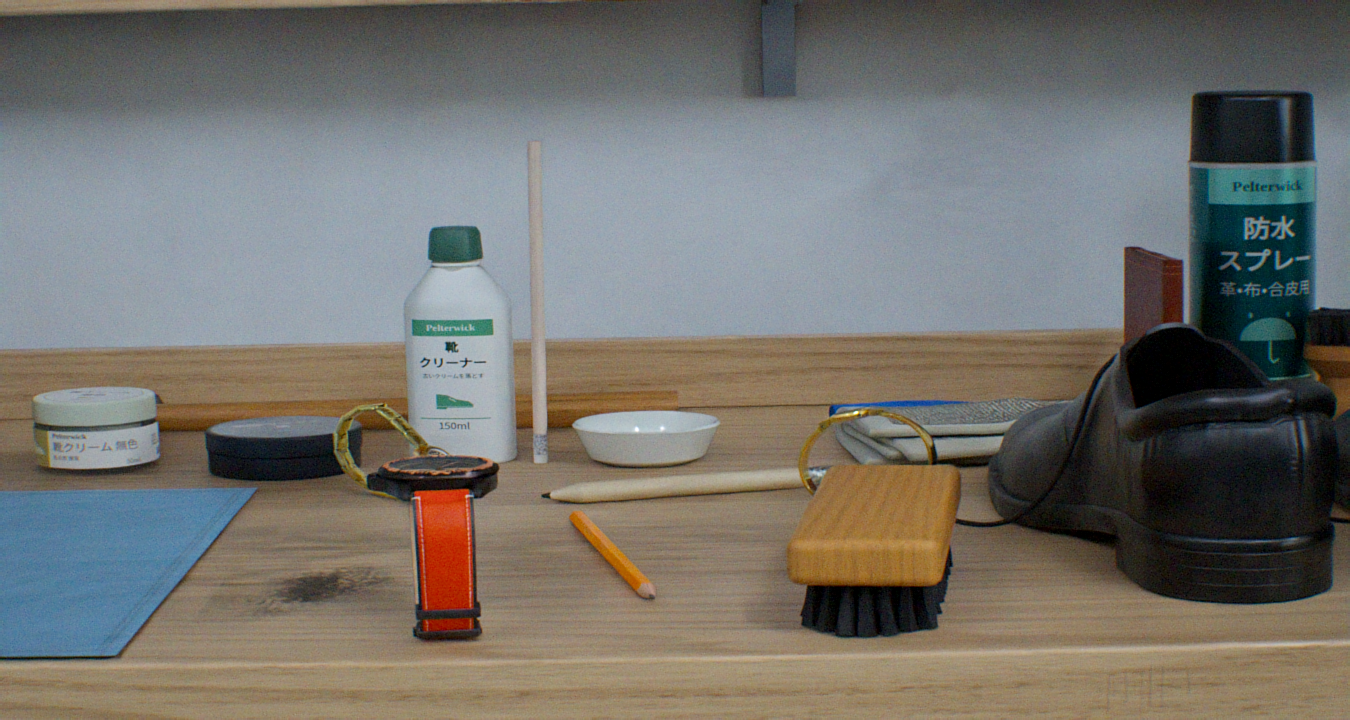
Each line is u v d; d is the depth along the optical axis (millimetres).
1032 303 1637
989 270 1633
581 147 1623
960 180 1625
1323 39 1610
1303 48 1611
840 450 1453
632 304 1638
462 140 1622
